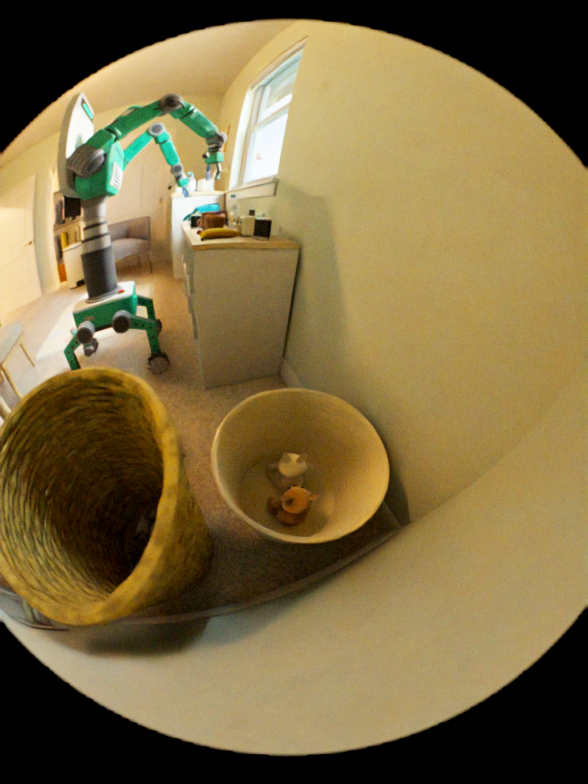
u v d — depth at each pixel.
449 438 0.406
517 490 0.124
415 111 0.160
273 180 0.731
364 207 0.447
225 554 0.535
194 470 0.720
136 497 0.530
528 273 0.184
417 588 0.112
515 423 0.262
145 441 0.383
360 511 0.464
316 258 0.691
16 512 0.131
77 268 1.810
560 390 0.173
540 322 0.191
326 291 0.693
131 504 0.522
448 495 0.411
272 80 0.505
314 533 0.612
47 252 1.506
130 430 0.375
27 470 0.201
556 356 0.174
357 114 0.281
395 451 0.565
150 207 2.061
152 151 1.435
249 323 0.873
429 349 0.421
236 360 0.968
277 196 0.792
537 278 0.172
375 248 0.470
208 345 0.857
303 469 0.636
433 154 0.218
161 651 0.097
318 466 0.787
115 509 0.467
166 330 1.319
